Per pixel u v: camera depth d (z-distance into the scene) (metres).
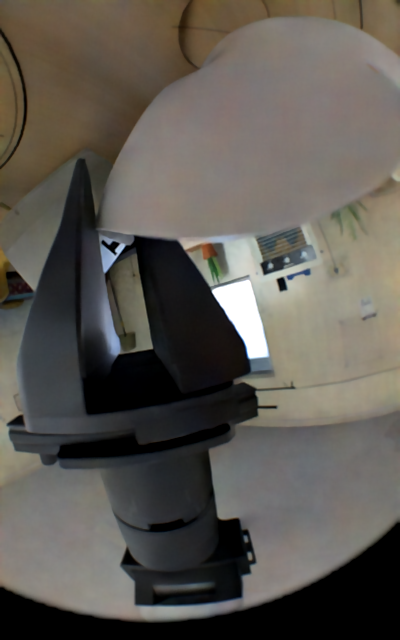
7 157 0.122
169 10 0.056
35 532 0.634
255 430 1.738
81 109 0.110
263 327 1.912
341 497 0.444
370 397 1.019
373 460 0.537
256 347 1.967
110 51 0.075
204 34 0.072
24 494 1.132
